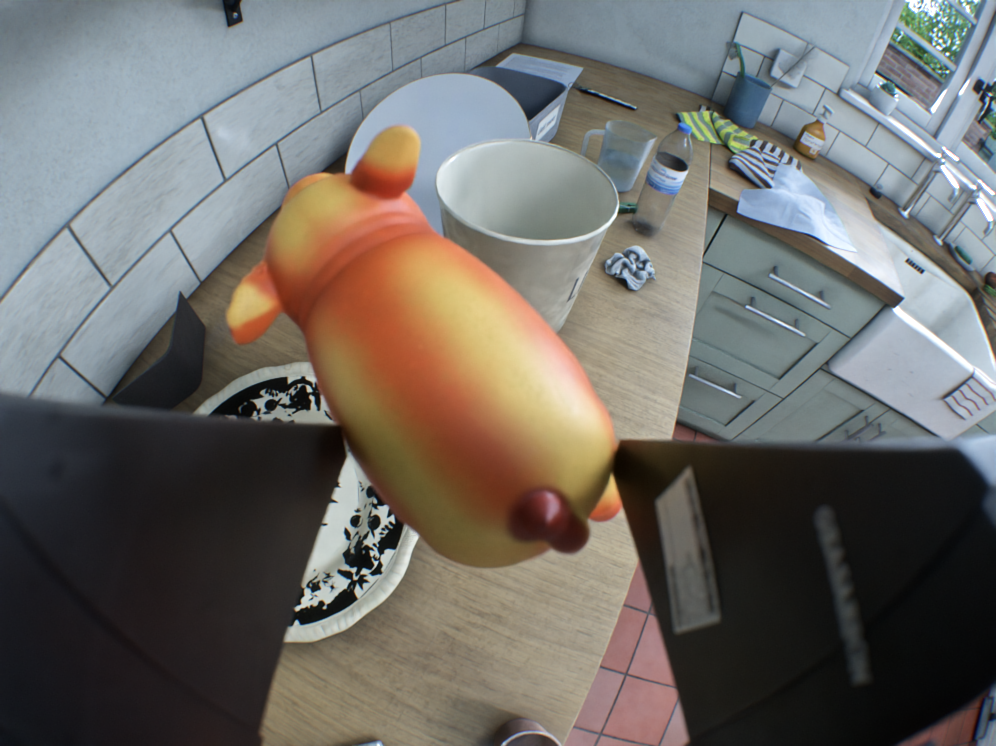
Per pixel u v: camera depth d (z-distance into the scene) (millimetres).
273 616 59
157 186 351
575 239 305
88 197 277
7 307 218
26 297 238
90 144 252
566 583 331
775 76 801
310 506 81
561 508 84
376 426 93
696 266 554
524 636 305
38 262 241
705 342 1026
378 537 327
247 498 55
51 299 269
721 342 999
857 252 648
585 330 476
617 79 955
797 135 919
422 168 544
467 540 89
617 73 987
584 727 891
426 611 312
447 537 90
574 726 894
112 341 366
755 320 893
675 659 61
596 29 963
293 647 282
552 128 670
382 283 100
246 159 460
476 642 301
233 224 492
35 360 266
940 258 771
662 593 72
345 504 348
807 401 996
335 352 100
